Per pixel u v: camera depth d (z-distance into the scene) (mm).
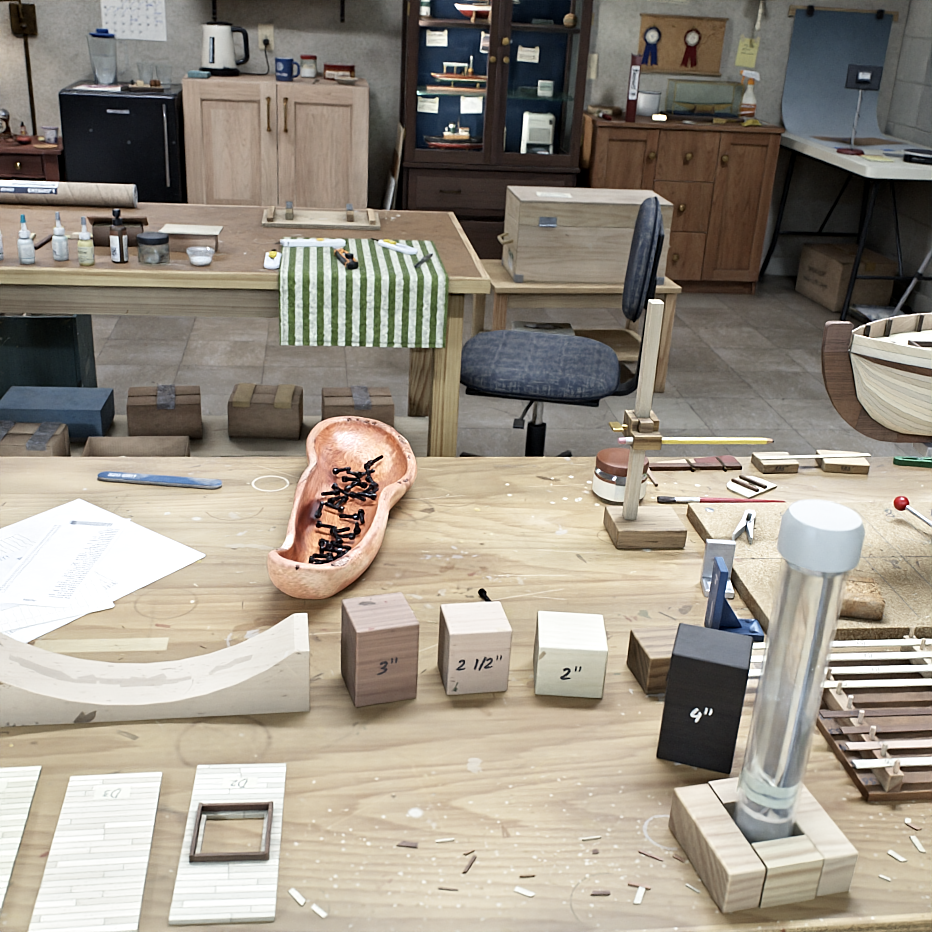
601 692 980
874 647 1086
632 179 5233
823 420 3967
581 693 981
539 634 980
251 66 5231
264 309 2511
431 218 3062
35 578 1113
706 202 5313
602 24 5351
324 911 745
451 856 798
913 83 5461
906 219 5522
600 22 5346
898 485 1452
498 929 739
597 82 5457
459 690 974
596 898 769
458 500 1338
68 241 2591
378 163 5482
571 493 1374
